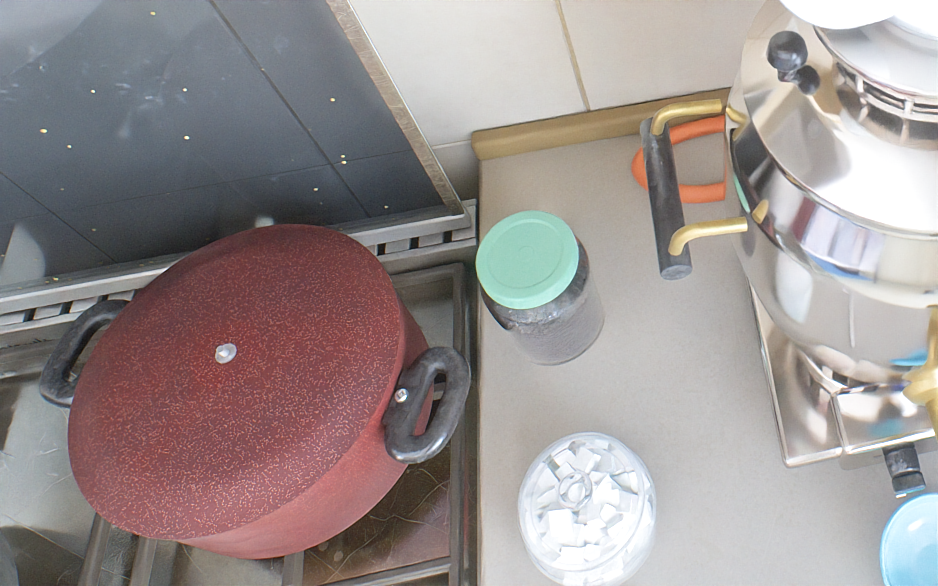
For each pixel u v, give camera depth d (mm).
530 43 801
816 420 694
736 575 658
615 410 734
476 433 772
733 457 710
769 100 455
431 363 668
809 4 359
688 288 800
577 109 888
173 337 645
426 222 819
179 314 658
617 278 807
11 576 654
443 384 754
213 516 583
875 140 425
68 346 680
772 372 718
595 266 815
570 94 868
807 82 448
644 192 863
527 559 667
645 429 724
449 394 652
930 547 660
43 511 739
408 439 634
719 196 845
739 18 833
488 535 677
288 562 672
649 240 831
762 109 455
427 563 680
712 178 872
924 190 417
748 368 754
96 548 691
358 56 639
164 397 618
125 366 636
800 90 447
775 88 456
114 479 593
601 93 876
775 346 731
